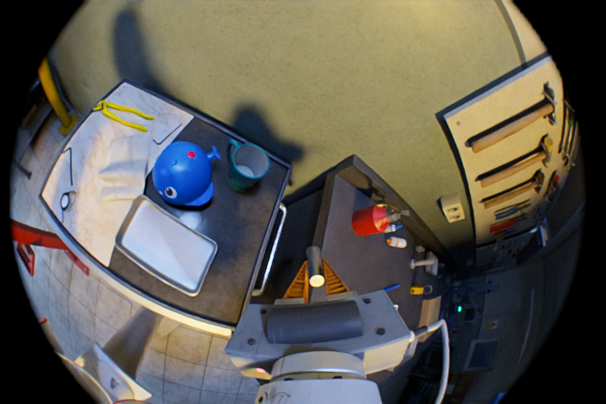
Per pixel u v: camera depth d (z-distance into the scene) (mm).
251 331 104
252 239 367
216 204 346
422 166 386
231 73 294
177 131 329
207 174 288
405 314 490
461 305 1858
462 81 157
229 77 304
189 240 282
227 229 343
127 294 182
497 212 341
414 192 492
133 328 239
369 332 86
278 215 780
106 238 175
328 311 103
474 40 73
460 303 2120
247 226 370
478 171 269
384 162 426
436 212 547
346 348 77
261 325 111
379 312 103
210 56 253
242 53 248
